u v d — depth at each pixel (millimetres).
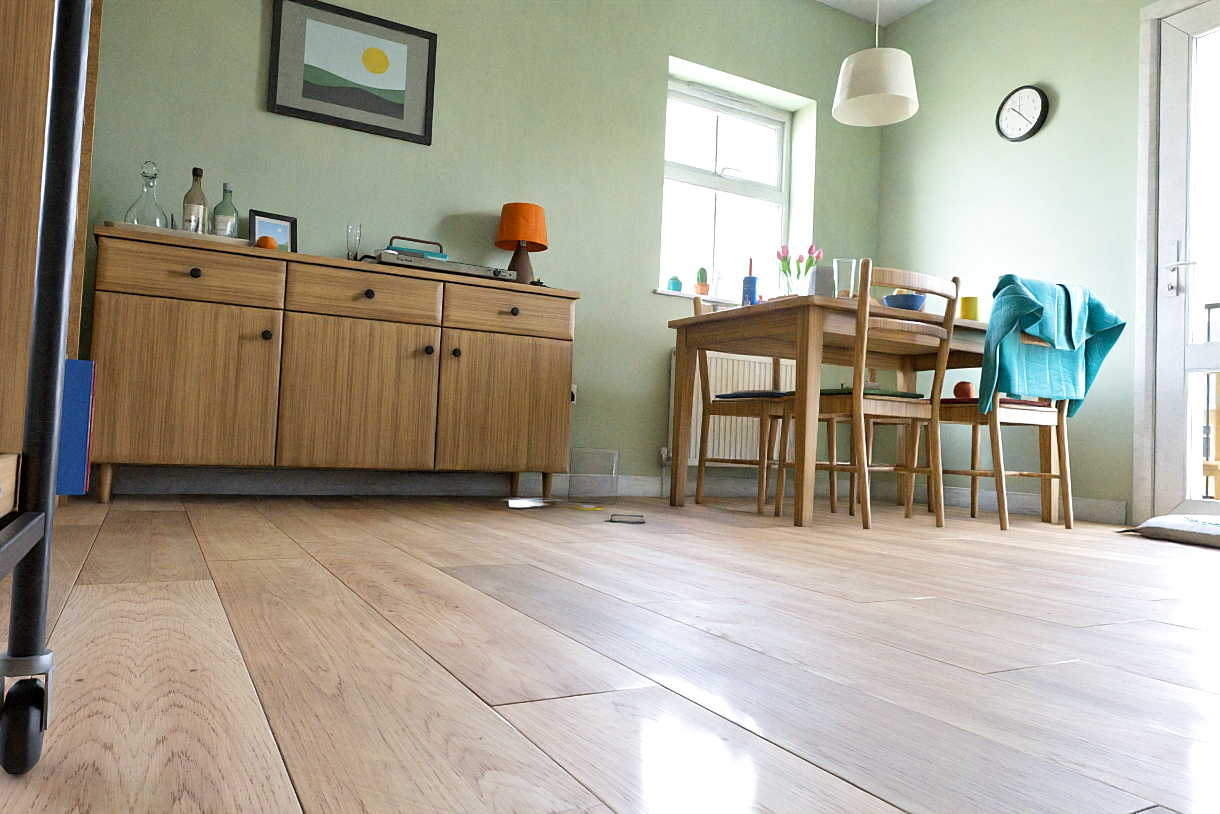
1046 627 1264
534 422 3127
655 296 3930
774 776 649
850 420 3584
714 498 3944
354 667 896
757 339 3575
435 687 837
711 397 3948
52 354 589
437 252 3420
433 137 3421
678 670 938
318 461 2749
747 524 2708
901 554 2091
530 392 3121
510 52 3593
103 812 542
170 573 1400
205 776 603
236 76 3063
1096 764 703
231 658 909
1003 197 3966
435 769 634
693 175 4277
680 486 3350
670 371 3963
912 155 4466
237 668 873
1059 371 3019
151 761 626
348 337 2802
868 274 2714
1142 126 3403
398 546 1845
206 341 2593
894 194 4560
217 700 770
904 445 3974
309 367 2740
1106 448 3469
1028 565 1981
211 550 1671
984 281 4030
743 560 1858
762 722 774
